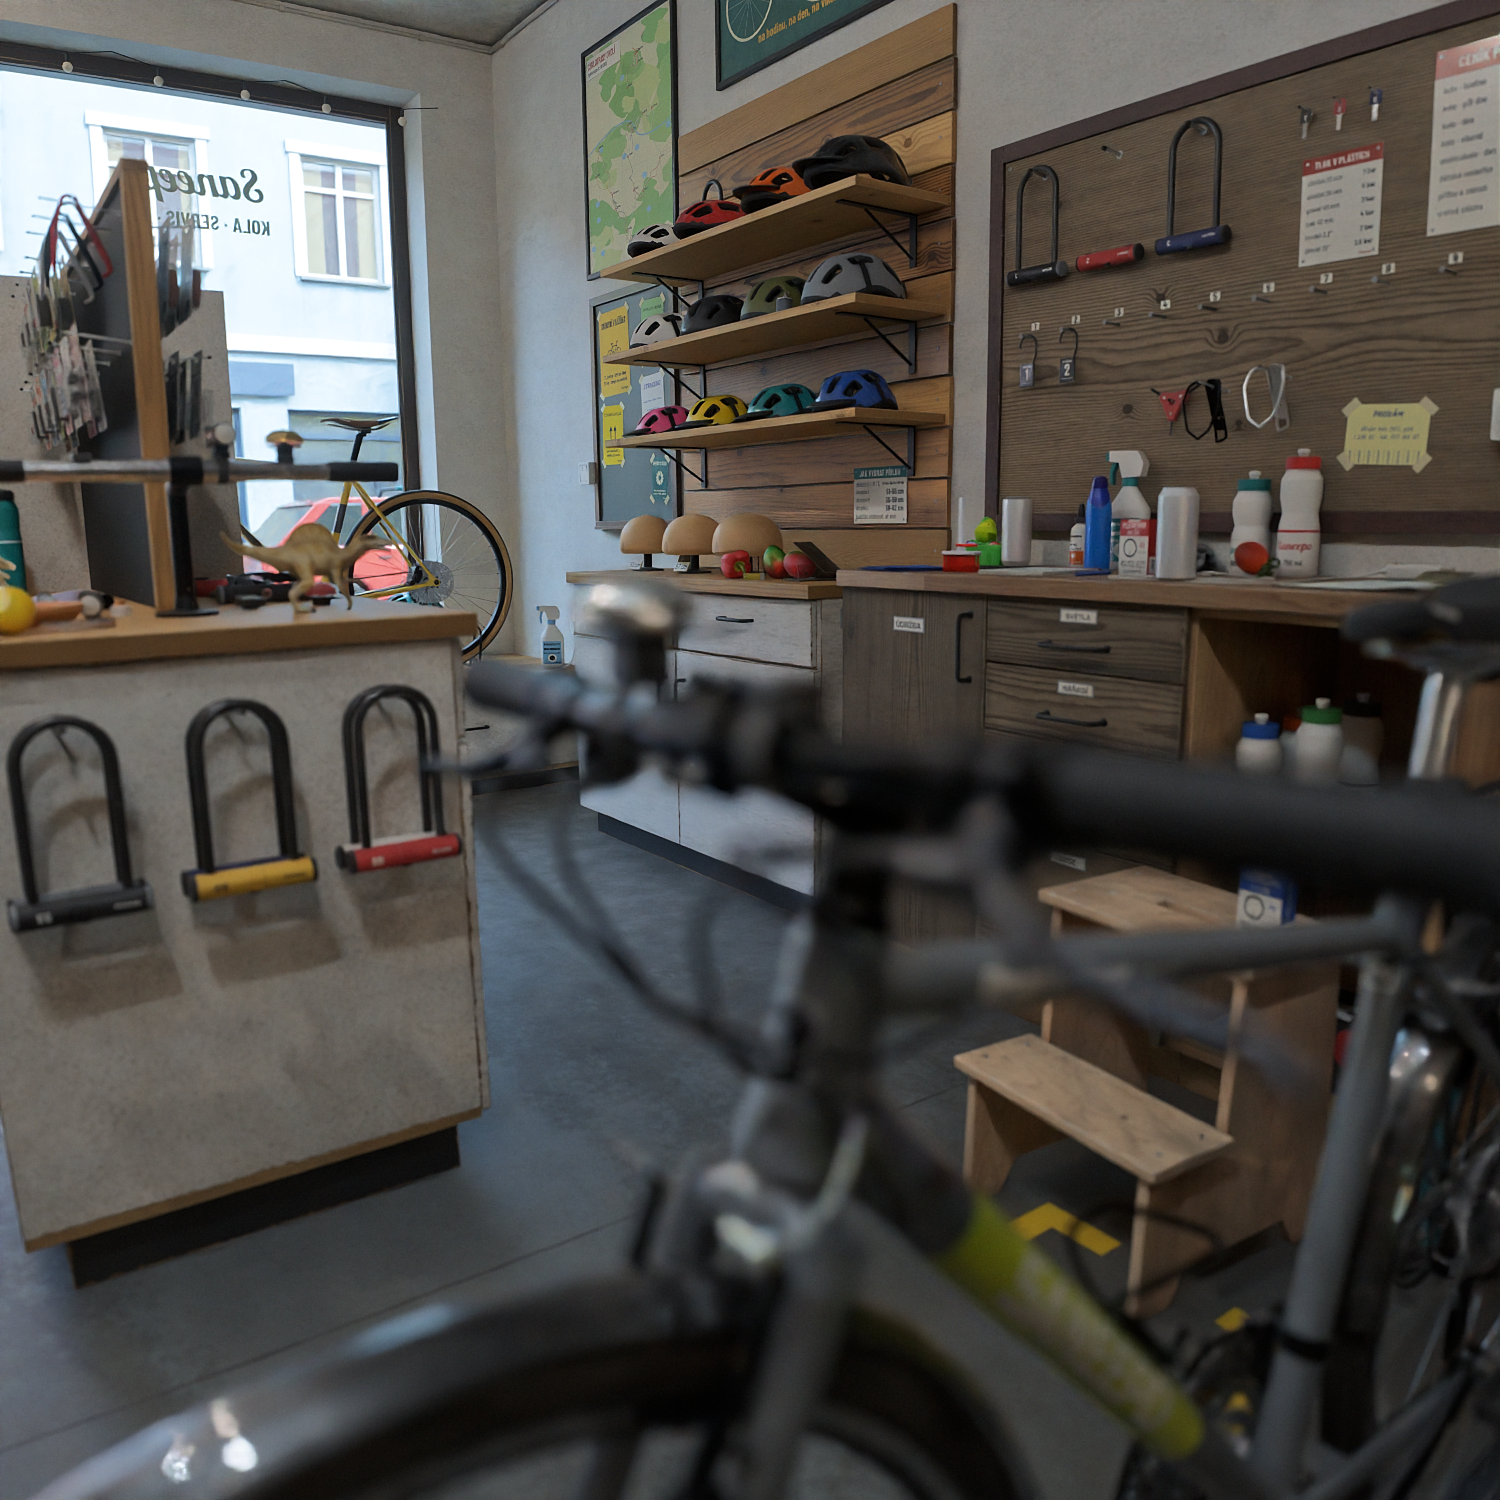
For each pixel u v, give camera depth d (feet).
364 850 5.062
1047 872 7.151
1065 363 8.308
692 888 10.675
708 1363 1.547
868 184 8.638
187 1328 4.738
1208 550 7.573
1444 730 2.691
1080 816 1.035
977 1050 5.626
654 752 1.566
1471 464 6.257
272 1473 1.188
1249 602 5.779
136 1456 1.194
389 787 5.398
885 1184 1.637
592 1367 1.443
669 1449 4.113
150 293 5.628
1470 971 2.941
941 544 9.667
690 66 11.796
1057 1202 5.634
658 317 11.408
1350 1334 2.824
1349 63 6.480
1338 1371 2.854
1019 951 0.995
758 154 10.989
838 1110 1.612
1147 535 6.996
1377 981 2.692
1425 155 6.222
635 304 13.125
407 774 5.440
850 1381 1.711
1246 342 7.248
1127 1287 4.976
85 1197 4.857
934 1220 1.778
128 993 4.850
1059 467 8.572
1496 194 5.953
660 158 12.382
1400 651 2.505
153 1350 4.599
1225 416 7.434
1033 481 8.786
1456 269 6.180
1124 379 8.018
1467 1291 3.622
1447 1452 3.977
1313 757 6.013
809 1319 1.498
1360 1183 2.672
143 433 5.710
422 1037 5.681
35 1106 4.692
